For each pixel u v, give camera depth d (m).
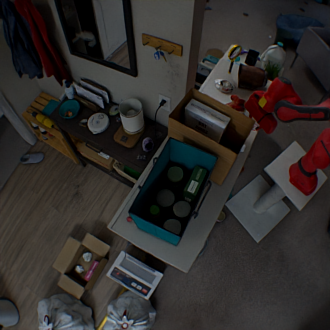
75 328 1.354
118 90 1.471
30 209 2.073
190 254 1.086
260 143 2.399
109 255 1.934
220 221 2.062
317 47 2.254
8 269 1.811
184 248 1.098
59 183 2.191
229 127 1.138
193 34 0.888
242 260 1.925
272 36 3.215
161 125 1.514
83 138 1.559
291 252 1.939
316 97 2.713
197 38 0.951
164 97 1.296
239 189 2.194
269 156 2.339
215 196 1.205
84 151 1.946
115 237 2.001
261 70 1.410
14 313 1.565
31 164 2.267
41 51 1.273
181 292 1.816
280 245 1.971
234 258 1.934
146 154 1.430
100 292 1.796
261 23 3.361
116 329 1.327
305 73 2.893
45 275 1.824
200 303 1.774
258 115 1.178
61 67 1.450
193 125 1.149
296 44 3.011
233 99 1.413
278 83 0.991
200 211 1.173
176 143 1.005
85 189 2.173
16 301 1.686
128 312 1.458
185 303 1.775
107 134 1.484
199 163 1.058
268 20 3.427
